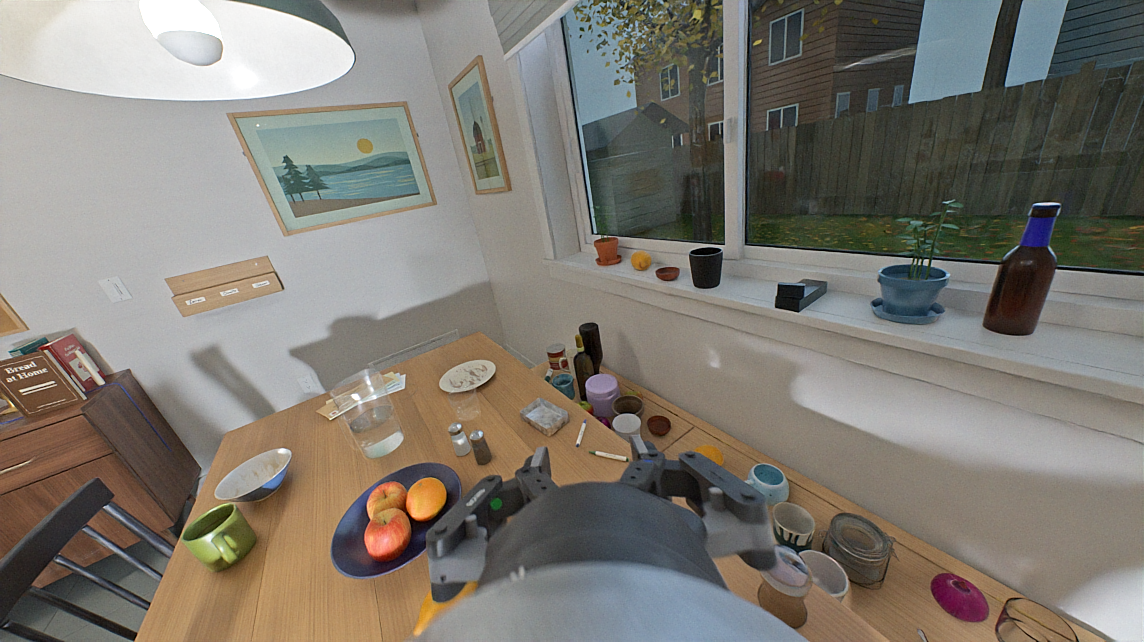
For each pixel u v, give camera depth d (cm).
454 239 245.8
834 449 89.7
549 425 90.5
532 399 102.3
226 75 54.3
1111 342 56.2
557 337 202.6
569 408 95.6
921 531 79.6
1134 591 56.7
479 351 137.5
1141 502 53.1
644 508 10.0
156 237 168.3
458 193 240.6
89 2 41.9
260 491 80.3
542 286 195.7
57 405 139.5
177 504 167.0
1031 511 63.5
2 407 152.7
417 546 64.1
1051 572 64.1
